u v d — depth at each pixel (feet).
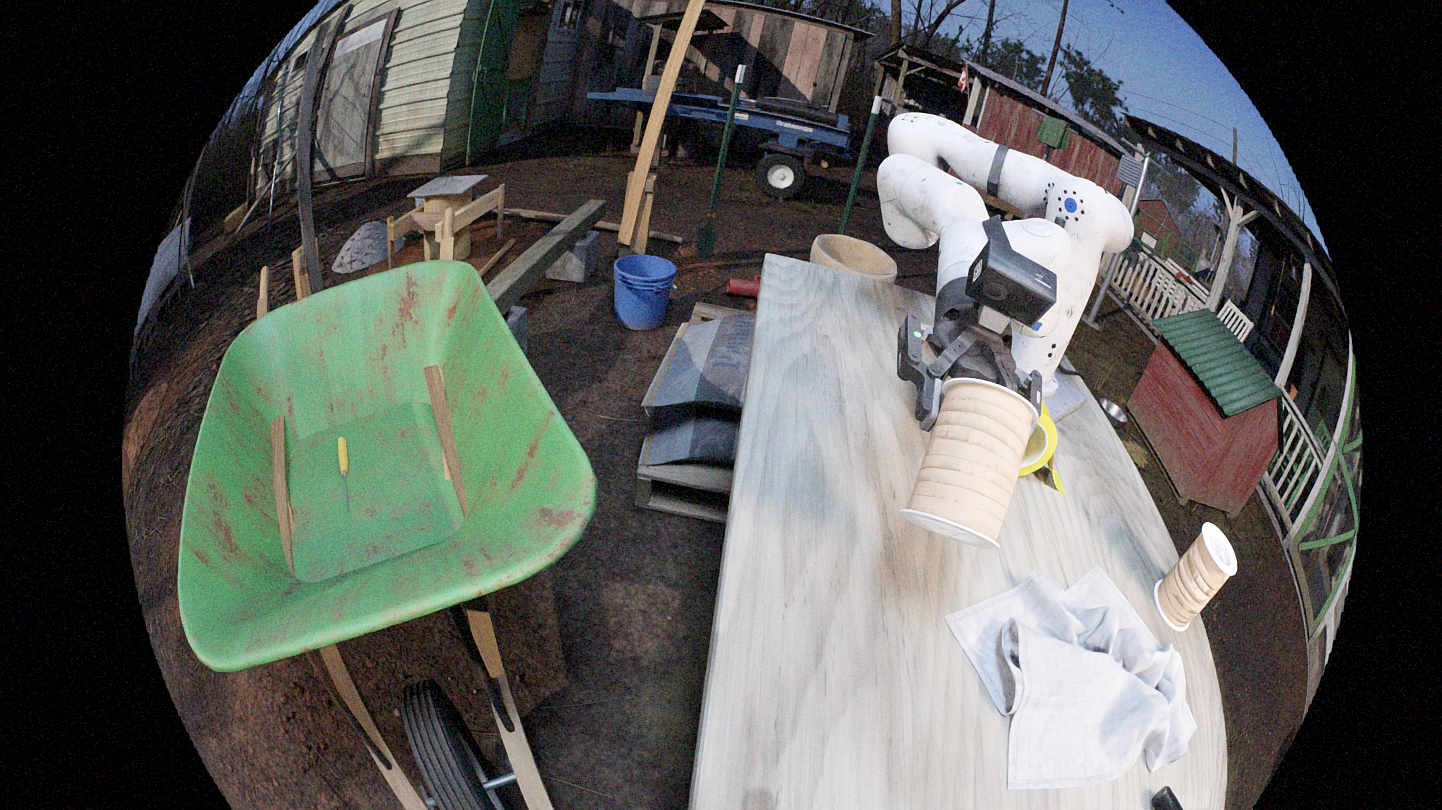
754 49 17.425
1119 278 16.232
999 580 1.413
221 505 1.610
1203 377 6.026
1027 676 1.098
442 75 10.210
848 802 0.892
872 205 15.604
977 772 0.959
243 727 1.912
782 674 1.103
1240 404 5.246
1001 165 1.984
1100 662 1.101
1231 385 5.557
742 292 8.084
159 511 2.597
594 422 5.426
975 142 2.106
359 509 2.599
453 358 3.218
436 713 1.888
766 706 1.038
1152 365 7.671
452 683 3.113
